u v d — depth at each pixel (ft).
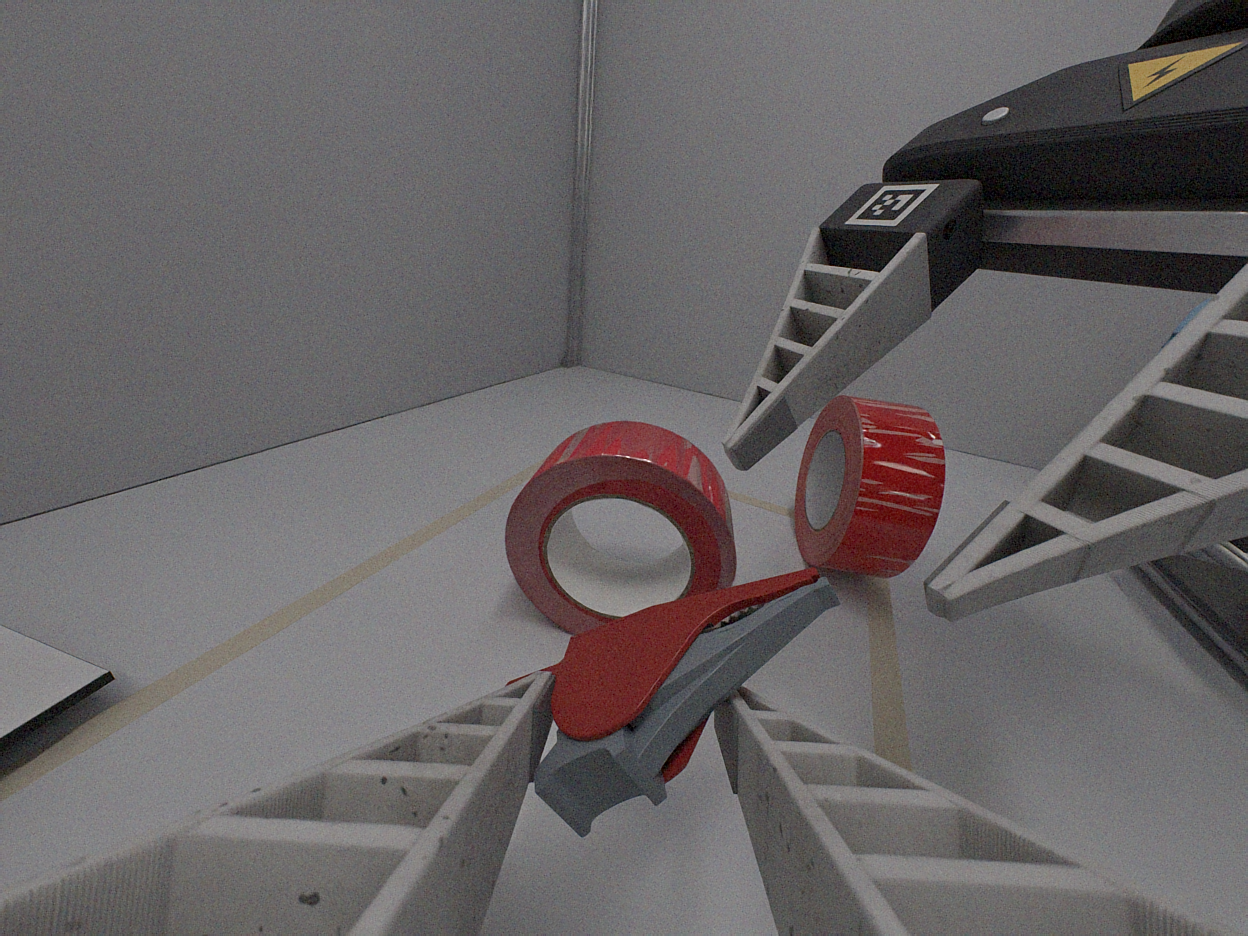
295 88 1.178
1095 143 0.326
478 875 0.195
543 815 0.559
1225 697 0.850
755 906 0.500
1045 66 1.497
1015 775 0.668
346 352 1.502
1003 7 1.493
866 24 1.658
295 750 0.599
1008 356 1.817
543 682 0.335
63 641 0.711
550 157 2.122
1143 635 0.990
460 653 0.765
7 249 0.853
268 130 1.153
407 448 1.472
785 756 0.237
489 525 1.120
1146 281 0.363
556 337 2.594
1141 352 1.637
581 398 2.172
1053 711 0.781
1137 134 0.306
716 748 0.659
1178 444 0.244
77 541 0.920
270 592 0.847
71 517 0.986
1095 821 0.620
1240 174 0.284
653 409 2.128
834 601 0.305
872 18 1.645
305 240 1.299
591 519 1.193
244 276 1.194
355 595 0.862
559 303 2.525
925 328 1.911
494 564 0.986
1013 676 0.844
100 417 1.028
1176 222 0.309
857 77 1.722
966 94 1.605
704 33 1.894
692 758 0.643
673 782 0.610
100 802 0.526
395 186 1.492
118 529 0.966
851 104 1.759
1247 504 0.210
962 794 0.635
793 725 0.280
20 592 0.789
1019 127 0.364
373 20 1.296
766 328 2.211
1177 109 0.292
